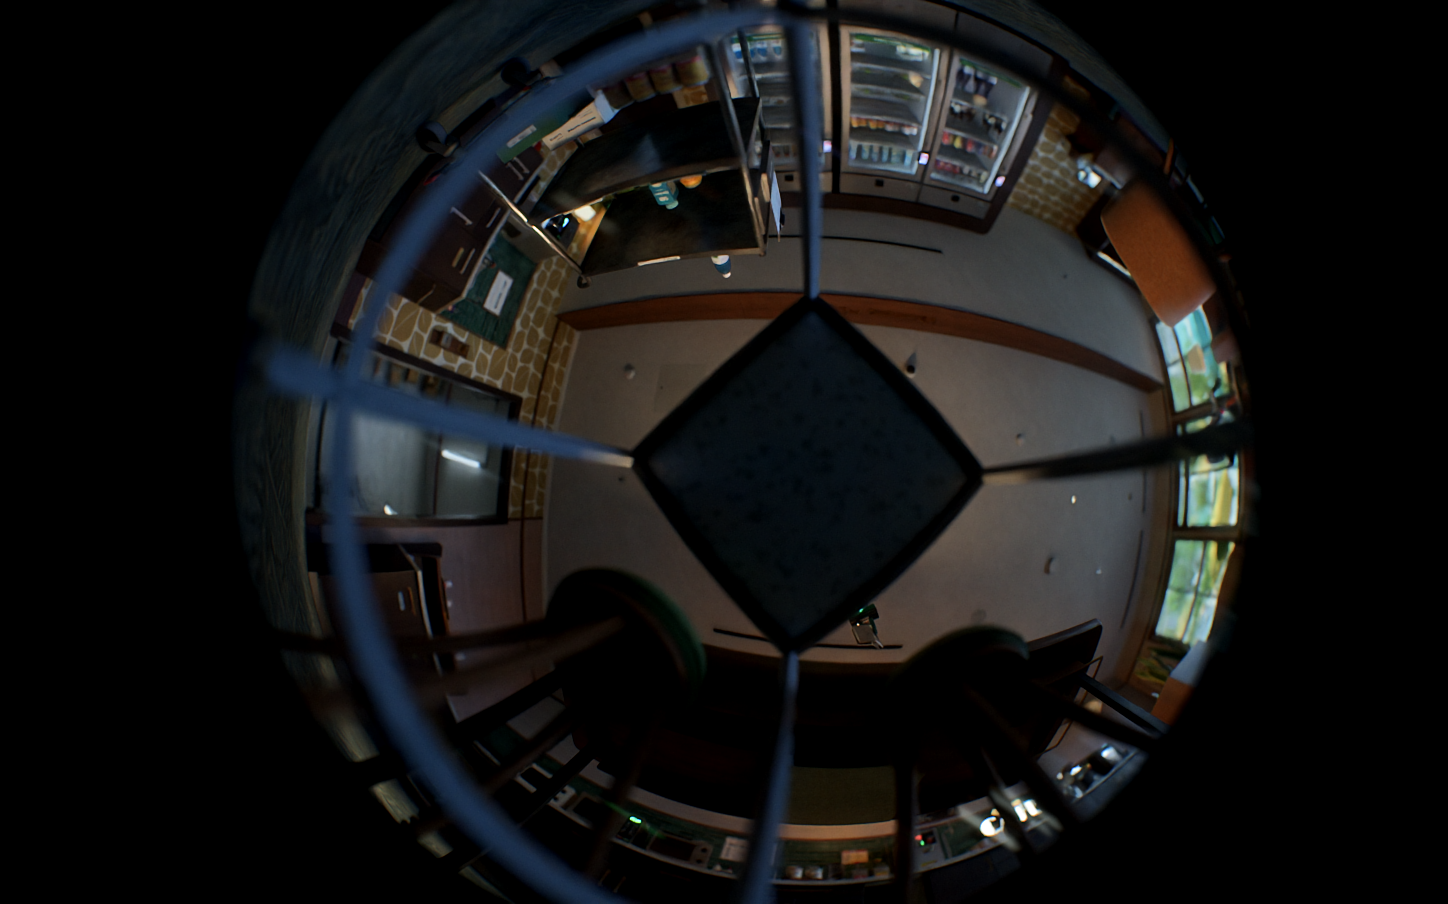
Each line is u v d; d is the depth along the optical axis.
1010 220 2.014
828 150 1.664
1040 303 1.839
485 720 0.262
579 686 0.379
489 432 0.276
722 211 0.924
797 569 0.556
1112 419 1.772
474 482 3.012
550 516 2.929
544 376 2.819
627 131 0.693
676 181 1.003
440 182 0.075
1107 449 0.170
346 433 0.081
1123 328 1.466
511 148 0.385
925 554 2.174
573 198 0.607
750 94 1.398
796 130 0.240
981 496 2.142
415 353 1.287
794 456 0.595
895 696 0.314
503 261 1.947
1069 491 1.873
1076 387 1.994
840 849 0.614
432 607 1.279
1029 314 1.859
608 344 3.134
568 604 0.409
